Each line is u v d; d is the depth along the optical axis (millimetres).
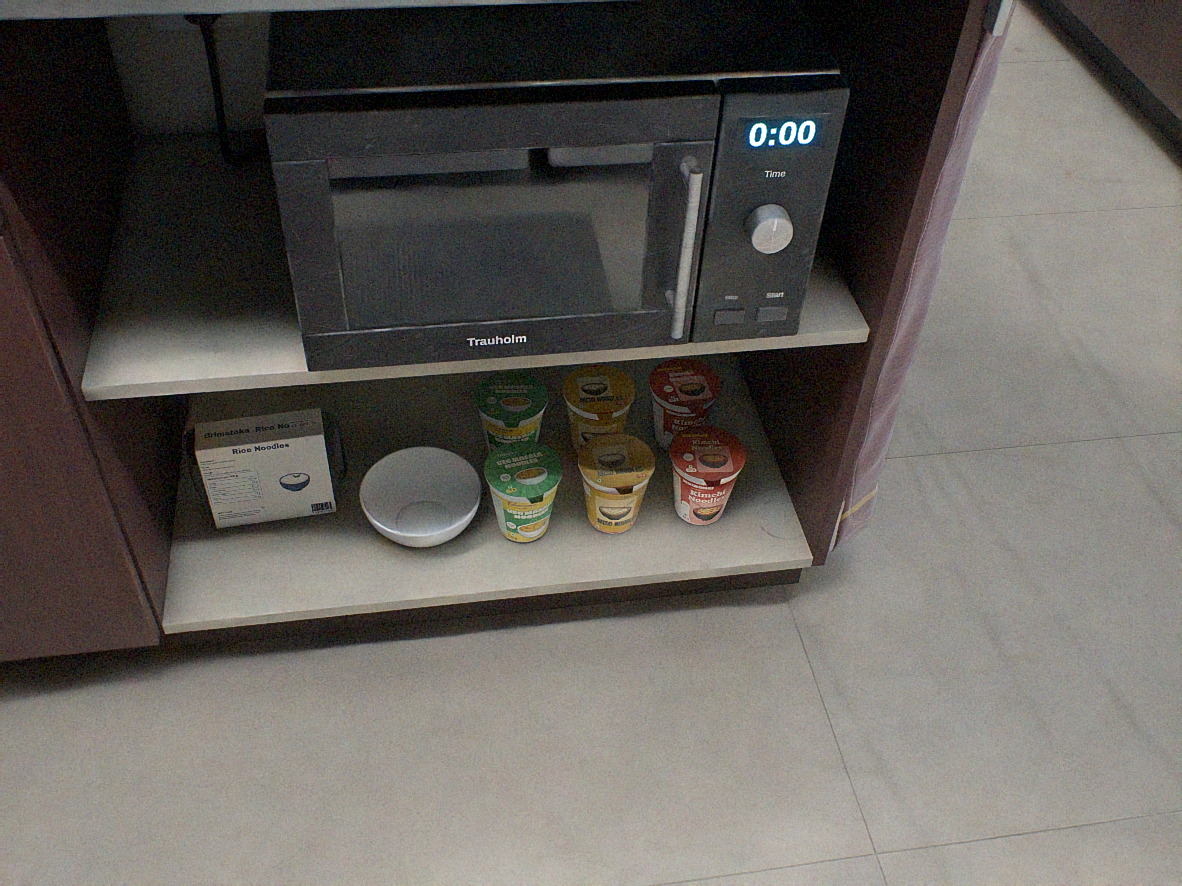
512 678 1457
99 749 1365
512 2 844
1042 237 2194
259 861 1277
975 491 1719
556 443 1587
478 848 1298
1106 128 2495
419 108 935
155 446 1396
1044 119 2512
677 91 970
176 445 1516
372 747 1381
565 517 1493
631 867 1290
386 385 1655
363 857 1285
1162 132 2488
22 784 1330
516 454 1423
